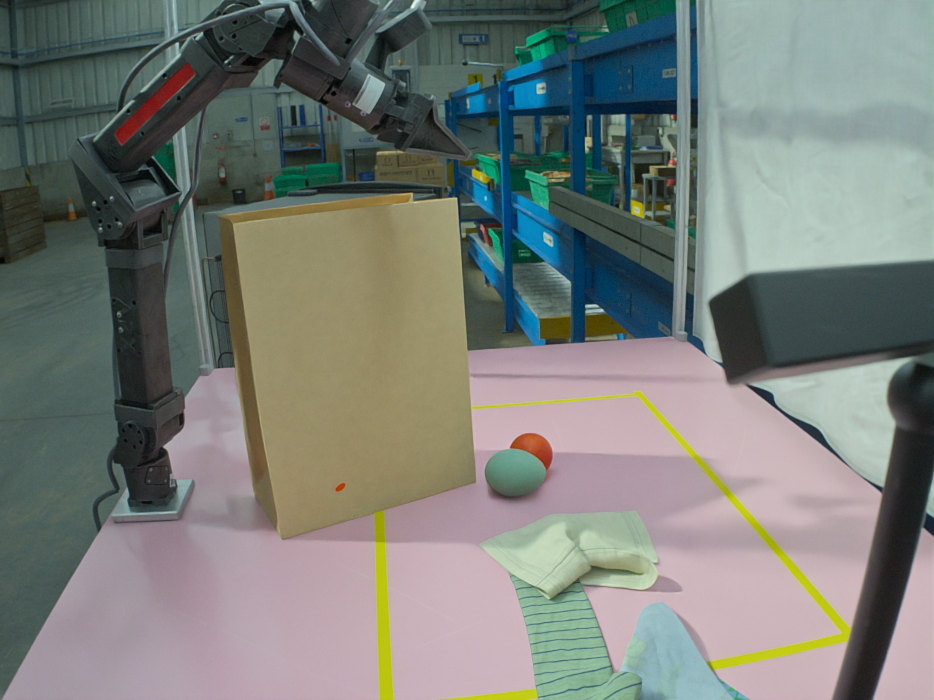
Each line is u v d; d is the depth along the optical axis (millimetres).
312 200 1975
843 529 780
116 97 13325
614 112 2745
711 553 759
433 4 13572
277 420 799
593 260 2919
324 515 842
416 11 672
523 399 1207
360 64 682
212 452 1048
